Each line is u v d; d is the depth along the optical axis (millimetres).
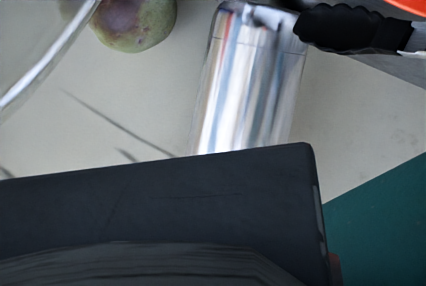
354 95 723
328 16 601
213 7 785
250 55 630
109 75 801
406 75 679
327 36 595
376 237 58
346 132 717
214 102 641
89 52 814
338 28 592
